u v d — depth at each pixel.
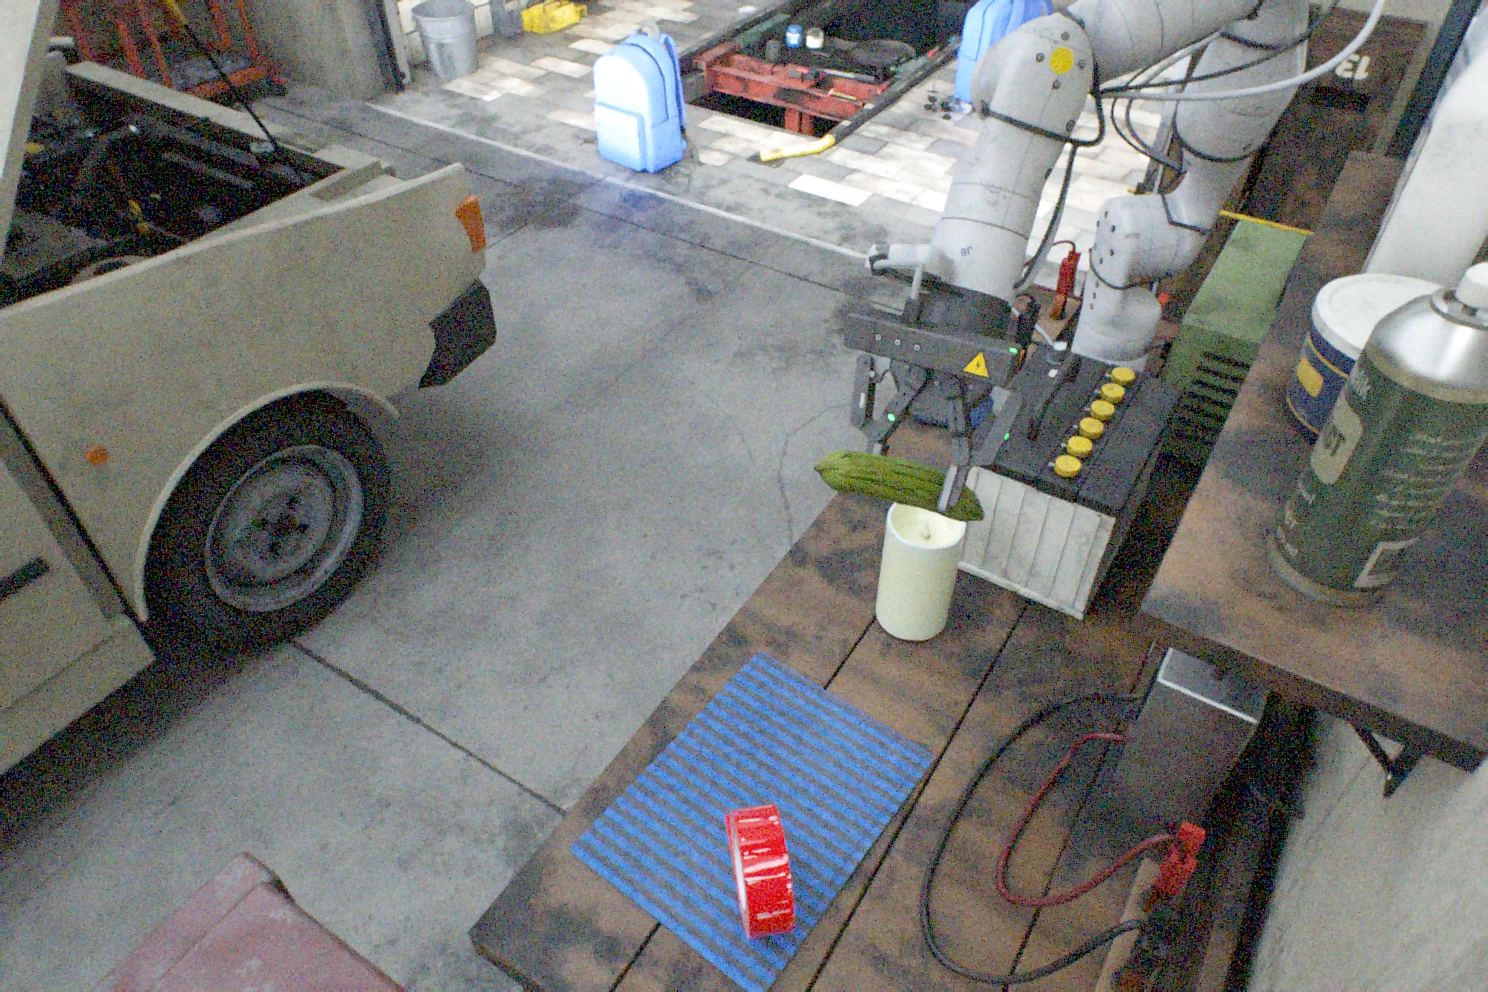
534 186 3.789
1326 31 2.198
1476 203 0.643
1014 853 0.929
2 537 1.545
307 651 2.170
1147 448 1.083
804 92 4.607
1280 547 0.567
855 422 0.814
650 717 1.037
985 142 0.747
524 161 3.946
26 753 1.739
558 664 2.147
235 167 2.330
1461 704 0.509
